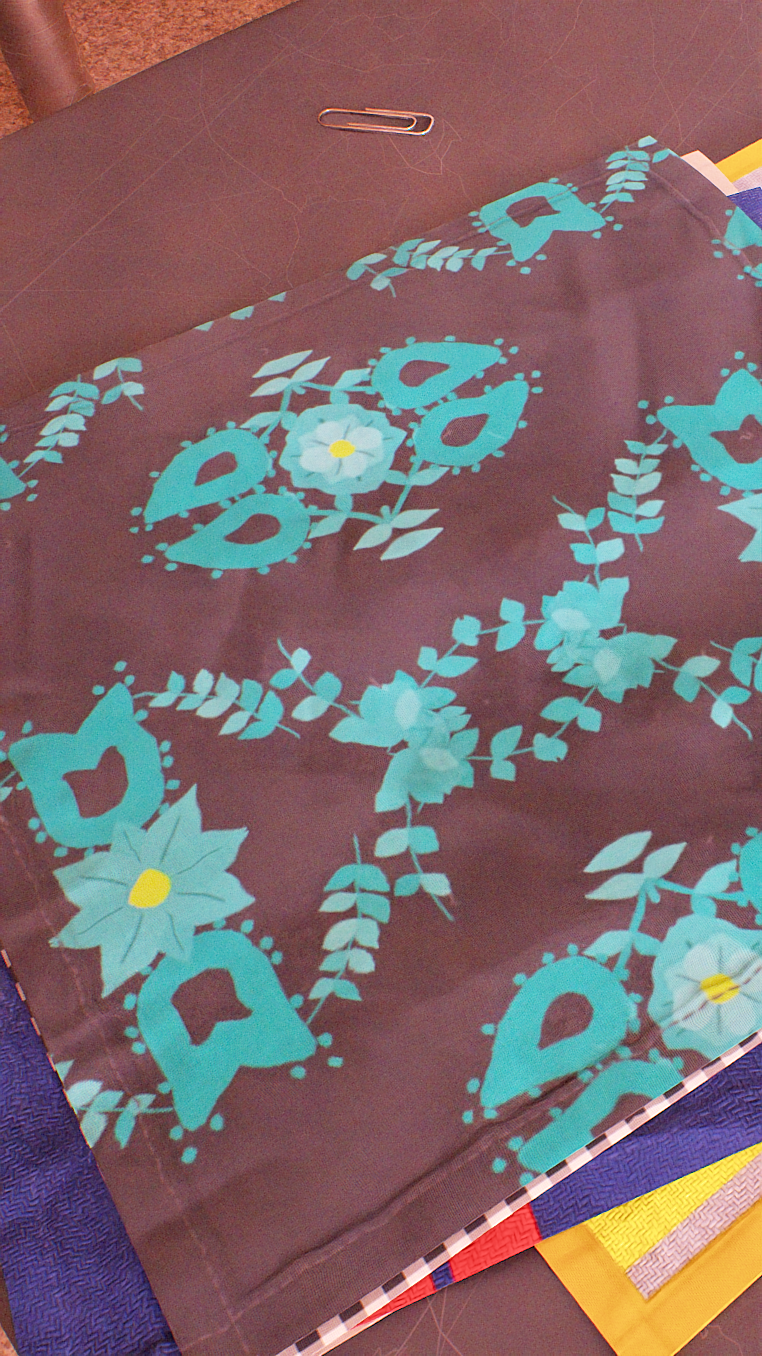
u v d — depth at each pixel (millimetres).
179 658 296
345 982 259
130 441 330
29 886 272
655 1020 256
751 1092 251
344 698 291
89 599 304
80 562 309
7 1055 256
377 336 347
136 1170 243
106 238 376
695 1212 242
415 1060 252
